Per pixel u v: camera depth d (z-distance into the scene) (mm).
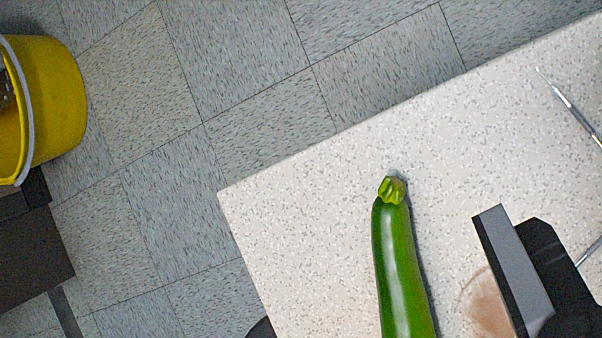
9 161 1571
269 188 628
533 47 507
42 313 1890
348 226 604
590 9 1132
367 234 598
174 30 1495
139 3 1519
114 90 1599
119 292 1730
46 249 1718
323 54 1364
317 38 1362
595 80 491
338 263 616
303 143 1423
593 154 504
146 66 1546
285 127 1433
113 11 1554
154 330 1707
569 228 524
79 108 1612
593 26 483
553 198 525
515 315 95
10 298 1553
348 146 588
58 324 1868
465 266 567
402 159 571
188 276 1623
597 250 517
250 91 1449
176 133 1549
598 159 503
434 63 1277
